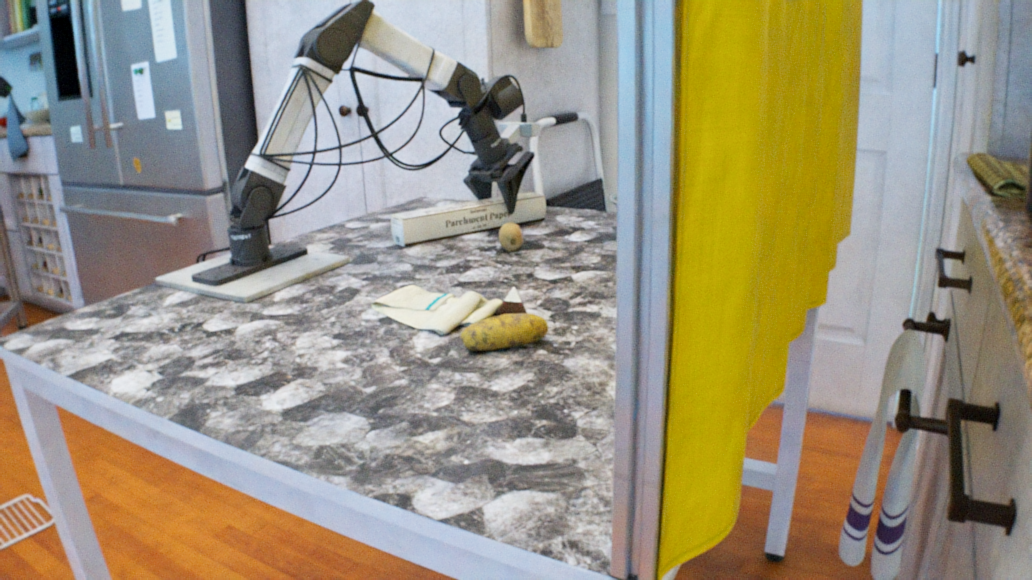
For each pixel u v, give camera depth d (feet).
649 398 1.291
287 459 1.945
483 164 4.374
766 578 4.683
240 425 2.135
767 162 1.748
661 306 1.226
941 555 1.973
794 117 1.896
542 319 2.699
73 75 7.283
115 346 2.778
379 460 1.936
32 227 9.857
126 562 4.932
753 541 5.079
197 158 6.205
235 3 6.197
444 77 3.947
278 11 6.066
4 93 8.739
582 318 2.937
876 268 6.217
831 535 5.065
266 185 3.545
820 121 2.453
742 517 5.368
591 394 2.282
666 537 1.415
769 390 2.138
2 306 9.631
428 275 3.581
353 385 2.395
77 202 7.552
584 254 3.860
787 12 1.727
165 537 5.250
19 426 6.944
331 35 3.492
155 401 2.295
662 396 1.277
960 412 1.502
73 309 10.264
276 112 3.456
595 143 6.840
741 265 1.335
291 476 1.908
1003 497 1.251
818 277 2.918
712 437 1.421
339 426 2.124
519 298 2.967
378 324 2.943
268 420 2.165
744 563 4.853
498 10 5.212
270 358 2.631
